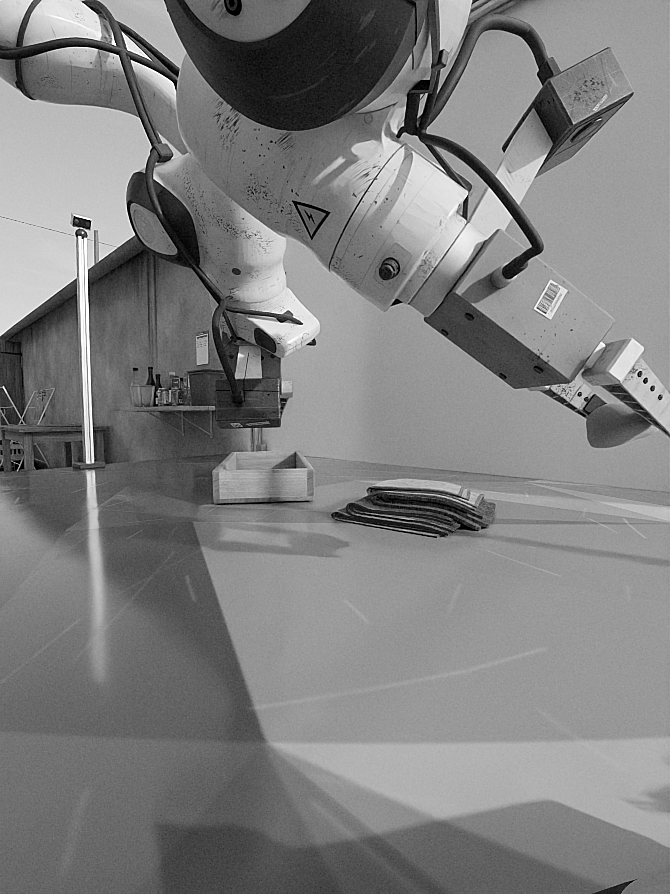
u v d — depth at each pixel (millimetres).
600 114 233
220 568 363
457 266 239
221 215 365
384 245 230
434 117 225
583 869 117
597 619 270
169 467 1034
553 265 806
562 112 231
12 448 5356
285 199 236
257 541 441
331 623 268
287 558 389
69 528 484
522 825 132
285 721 181
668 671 212
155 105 451
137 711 186
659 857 119
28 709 185
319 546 425
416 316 1019
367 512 518
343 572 355
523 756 161
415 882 115
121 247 2870
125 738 169
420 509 506
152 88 438
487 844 126
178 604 294
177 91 226
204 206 367
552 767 155
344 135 221
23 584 323
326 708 189
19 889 111
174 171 376
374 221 226
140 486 766
